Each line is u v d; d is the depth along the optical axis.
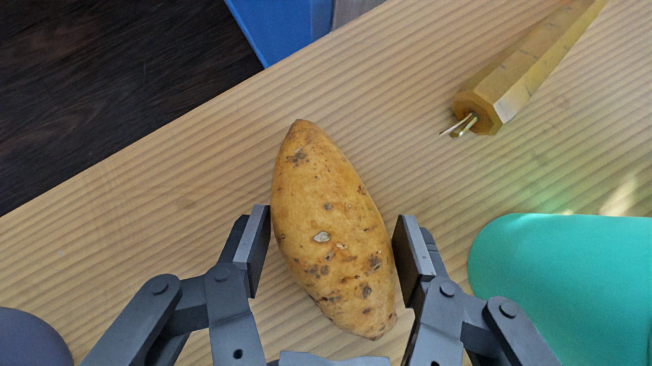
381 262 0.125
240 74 0.913
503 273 0.136
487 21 0.174
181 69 0.905
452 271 0.169
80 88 0.888
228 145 0.165
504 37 0.174
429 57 0.172
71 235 0.160
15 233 0.158
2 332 0.130
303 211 0.117
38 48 0.885
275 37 0.438
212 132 0.165
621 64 0.178
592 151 0.175
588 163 0.175
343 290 0.121
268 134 0.166
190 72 0.906
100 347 0.076
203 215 0.163
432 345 0.078
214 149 0.164
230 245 0.115
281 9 0.271
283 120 0.167
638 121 0.177
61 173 0.880
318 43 0.169
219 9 0.915
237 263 0.104
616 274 0.088
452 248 0.170
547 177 0.174
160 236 0.162
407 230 0.124
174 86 0.902
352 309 0.124
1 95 0.877
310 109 0.168
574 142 0.175
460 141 0.171
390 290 0.131
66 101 0.885
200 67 0.908
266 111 0.166
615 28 0.178
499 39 0.174
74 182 0.160
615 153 0.176
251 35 0.749
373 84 0.170
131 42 0.899
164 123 0.898
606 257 0.094
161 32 0.904
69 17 0.892
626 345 0.080
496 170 0.172
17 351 0.129
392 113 0.170
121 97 0.894
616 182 0.176
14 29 0.883
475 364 0.100
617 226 0.102
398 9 0.172
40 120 0.881
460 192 0.171
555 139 0.174
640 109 0.177
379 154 0.169
